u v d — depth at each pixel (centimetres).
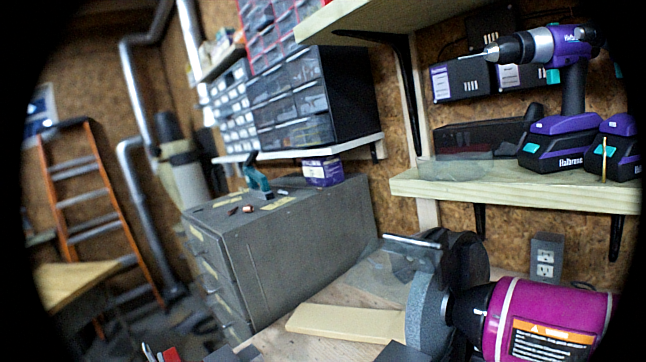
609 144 31.6
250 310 65.8
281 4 83.6
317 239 78.9
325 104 74.1
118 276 233.5
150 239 236.8
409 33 67.5
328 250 81.8
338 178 84.8
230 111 127.6
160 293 258.5
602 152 31.9
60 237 201.5
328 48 70.5
